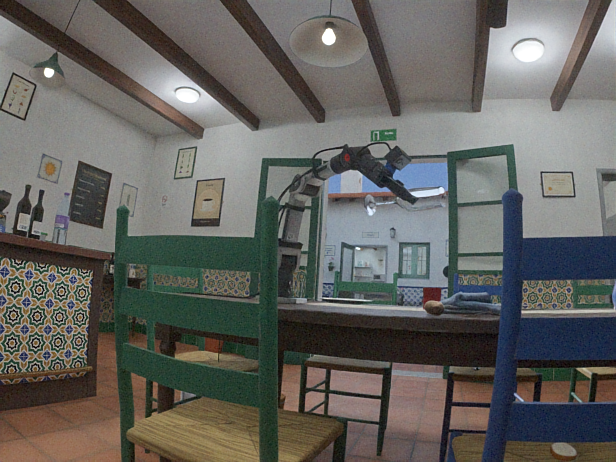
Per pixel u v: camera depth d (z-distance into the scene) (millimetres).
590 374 1280
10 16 2088
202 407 877
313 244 3848
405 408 2279
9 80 2857
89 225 4047
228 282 4213
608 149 2972
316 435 759
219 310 575
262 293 552
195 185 4691
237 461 591
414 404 2371
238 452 632
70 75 3351
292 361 3646
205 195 4584
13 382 1383
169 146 5030
